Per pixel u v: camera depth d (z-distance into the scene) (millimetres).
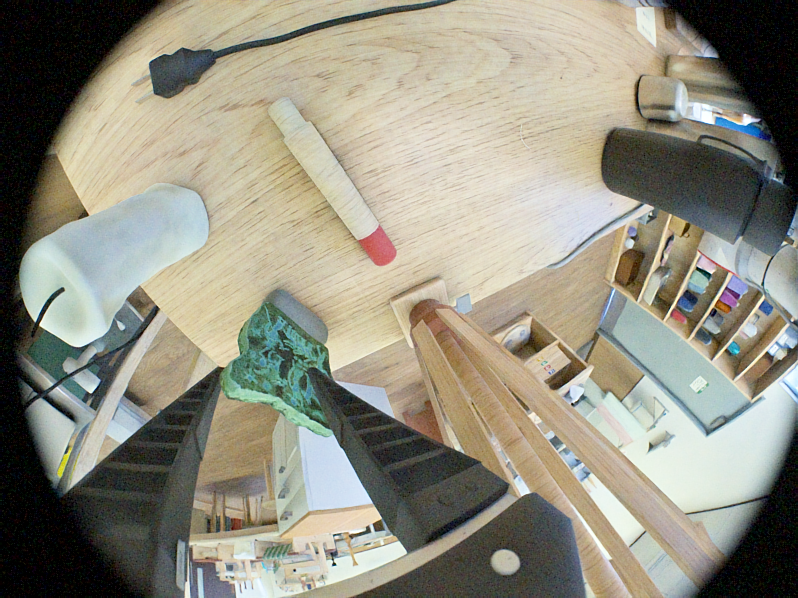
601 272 1913
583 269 1743
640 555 1411
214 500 1753
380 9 78
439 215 190
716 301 897
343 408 96
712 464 1095
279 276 170
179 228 95
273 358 129
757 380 669
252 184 125
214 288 151
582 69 133
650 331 1904
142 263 66
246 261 152
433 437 1703
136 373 808
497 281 262
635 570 62
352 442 75
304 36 79
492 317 1611
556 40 111
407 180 164
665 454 1821
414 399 1869
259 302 175
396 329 248
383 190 162
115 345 557
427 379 178
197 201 106
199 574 1491
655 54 118
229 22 54
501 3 86
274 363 127
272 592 2315
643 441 2223
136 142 69
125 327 555
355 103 118
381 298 219
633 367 2229
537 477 103
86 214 345
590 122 174
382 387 1619
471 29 100
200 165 101
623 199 266
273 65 84
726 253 202
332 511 743
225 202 123
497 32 104
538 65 127
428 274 222
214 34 54
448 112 140
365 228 155
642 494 54
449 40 104
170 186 92
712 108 204
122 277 53
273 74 88
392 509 51
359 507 820
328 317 209
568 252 283
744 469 683
